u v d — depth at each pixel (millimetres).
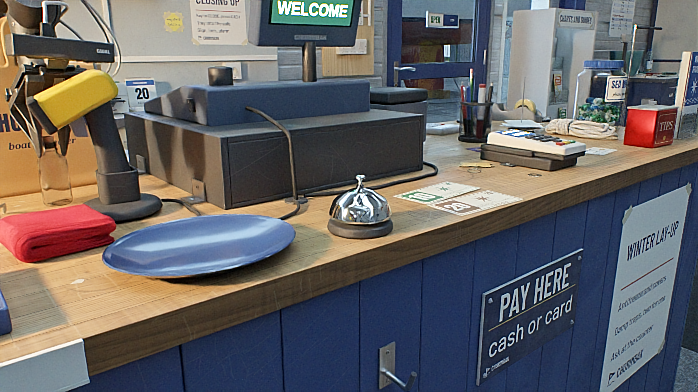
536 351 956
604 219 1025
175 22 2538
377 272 613
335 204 641
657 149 1193
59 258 574
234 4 2708
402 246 632
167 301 473
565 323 996
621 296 1158
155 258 562
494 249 799
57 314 450
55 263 561
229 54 2747
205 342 509
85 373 417
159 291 493
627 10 5418
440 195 812
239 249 586
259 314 517
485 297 800
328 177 853
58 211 638
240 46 2777
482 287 799
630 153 1148
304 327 586
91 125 683
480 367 832
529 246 863
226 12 2689
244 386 550
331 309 607
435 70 3800
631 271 1165
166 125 862
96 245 600
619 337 1201
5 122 800
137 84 2396
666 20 5693
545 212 832
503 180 912
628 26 5503
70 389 411
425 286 710
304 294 549
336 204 639
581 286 1021
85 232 587
